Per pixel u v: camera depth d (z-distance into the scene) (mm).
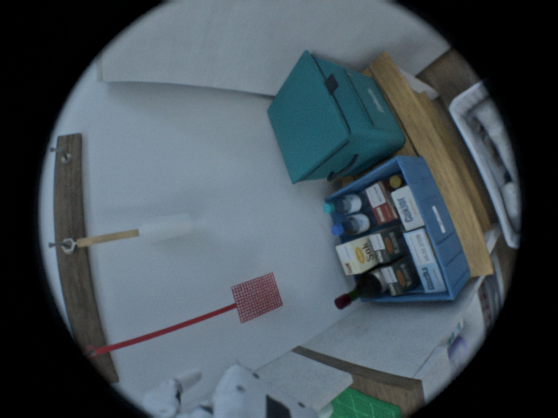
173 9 388
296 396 347
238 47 551
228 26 482
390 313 570
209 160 629
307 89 521
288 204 716
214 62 574
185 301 478
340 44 633
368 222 669
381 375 326
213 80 635
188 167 590
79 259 387
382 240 566
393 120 597
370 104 555
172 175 561
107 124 514
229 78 648
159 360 411
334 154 510
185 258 510
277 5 461
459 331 511
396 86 603
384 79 629
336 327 609
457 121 629
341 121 457
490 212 755
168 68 539
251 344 514
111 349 348
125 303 418
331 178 597
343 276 727
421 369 301
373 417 321
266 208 669
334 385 346
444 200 552
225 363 471
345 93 513
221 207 598
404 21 571
